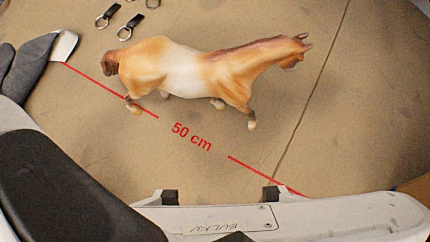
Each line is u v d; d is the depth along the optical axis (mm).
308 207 139
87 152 372
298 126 395
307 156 380
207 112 398
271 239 115
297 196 174
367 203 135
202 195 358
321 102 409
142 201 176
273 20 460
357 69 433
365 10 483
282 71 425
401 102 415
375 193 146
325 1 484
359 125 398
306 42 447
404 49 456
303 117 400
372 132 395
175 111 397
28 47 395
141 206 150
